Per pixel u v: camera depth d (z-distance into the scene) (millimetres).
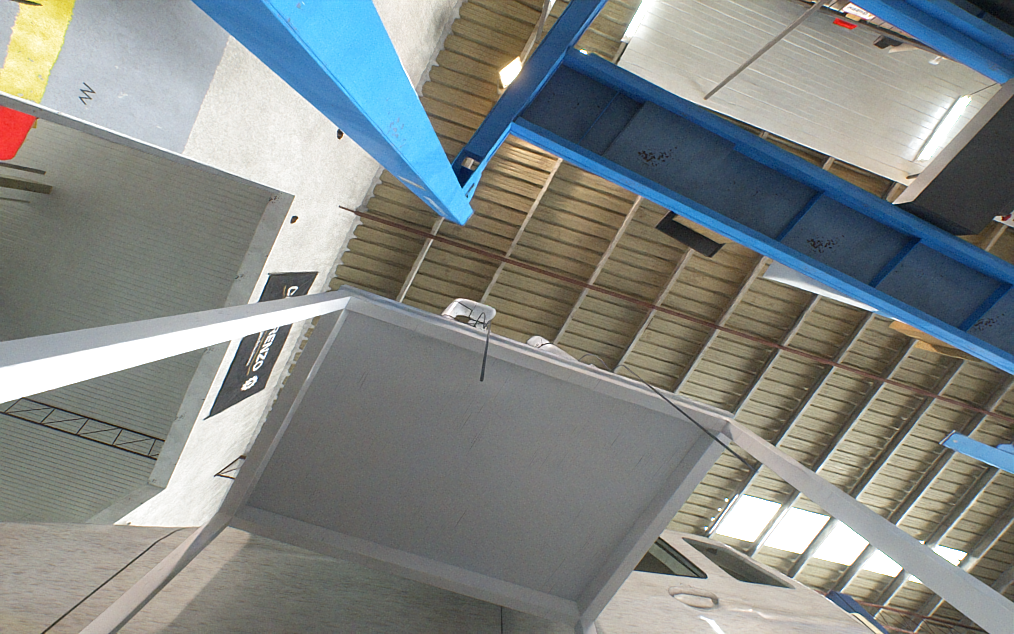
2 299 4498
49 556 833
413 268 4490
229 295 3229
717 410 764
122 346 270
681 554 1329
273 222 3125
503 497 797
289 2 327
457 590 790
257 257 3174
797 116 4381
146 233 4317
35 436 4763
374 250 4544
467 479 790
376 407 763
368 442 776
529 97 1447
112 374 4598
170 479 3530
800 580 5958
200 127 1998
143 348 289
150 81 1663
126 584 803
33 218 4335
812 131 4422
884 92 4379
